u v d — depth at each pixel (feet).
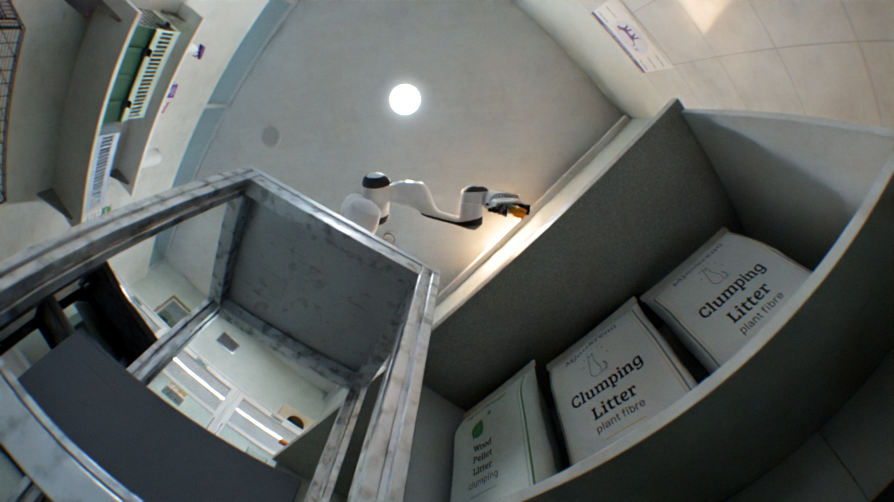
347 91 7.018
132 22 2.155
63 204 3.174
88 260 0.751
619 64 4.876
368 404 3.312
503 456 1.835
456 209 8.017
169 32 2.877
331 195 8.070
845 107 1.313
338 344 2.376
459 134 7.296
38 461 0.246
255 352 9.983
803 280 1.077
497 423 2.134
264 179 1.866
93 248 0.760
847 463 0.648
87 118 2.616
